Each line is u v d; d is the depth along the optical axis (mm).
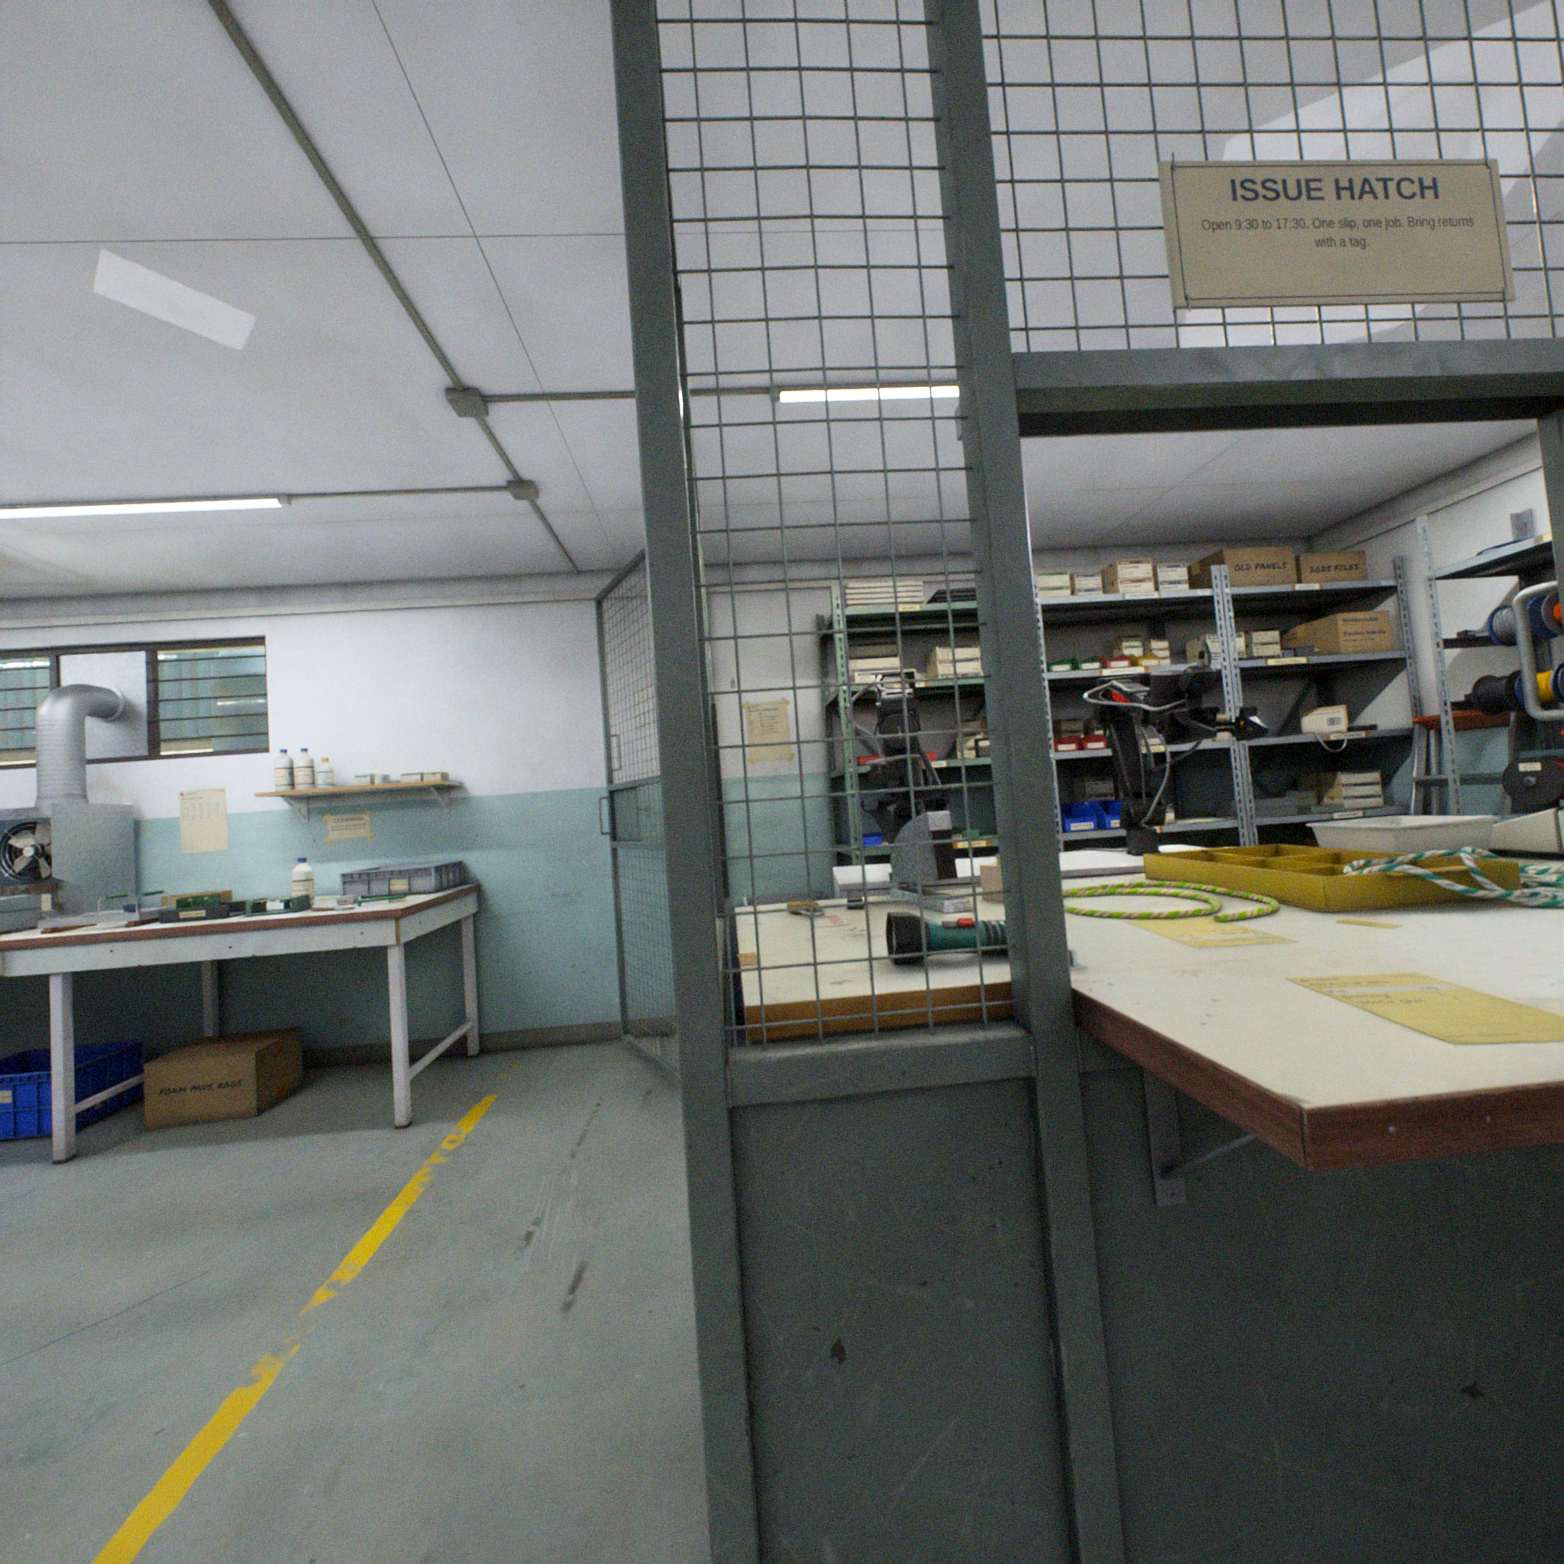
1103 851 1545
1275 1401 566
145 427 1832
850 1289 548
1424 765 2840
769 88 1079
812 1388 542
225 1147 2247
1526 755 2337
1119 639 3168
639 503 2494
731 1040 1231
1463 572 2478
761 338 1658
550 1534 957
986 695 600
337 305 1458
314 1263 1603
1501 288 629
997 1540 545
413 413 1856
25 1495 1072
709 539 2876
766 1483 536
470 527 2592
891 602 2828
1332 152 1265
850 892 1316
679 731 546
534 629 3125
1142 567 2931
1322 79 1129
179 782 2987
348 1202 1857
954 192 593
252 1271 1589
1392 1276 578
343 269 1366
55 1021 2238
